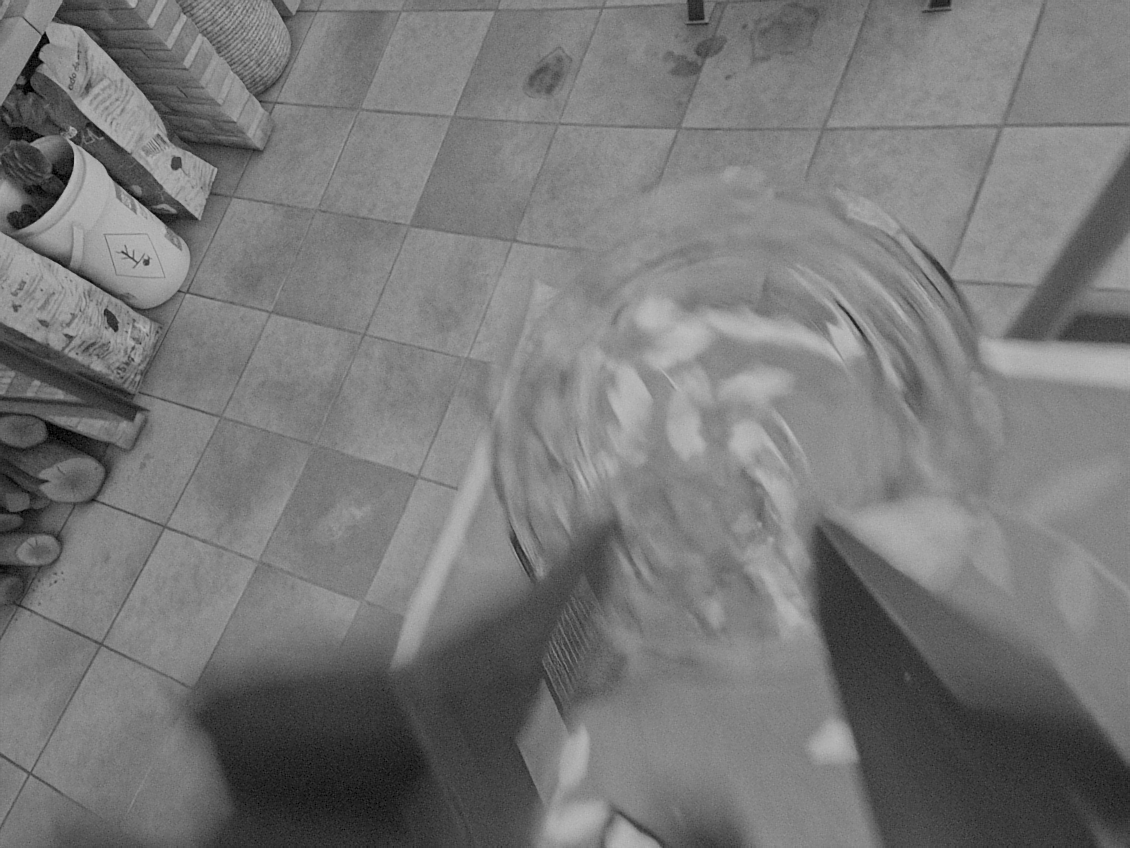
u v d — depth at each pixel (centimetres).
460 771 6.8
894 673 8.0
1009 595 26.4
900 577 8.8
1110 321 43.0
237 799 6.7
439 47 161.1
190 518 146.7
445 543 34.8
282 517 139.0
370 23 171.2
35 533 151.2
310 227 159.6
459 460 129.0
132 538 150.1
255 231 165.2
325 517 135.6
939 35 119.6
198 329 162.3
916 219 111.9
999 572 26.7
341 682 5.6
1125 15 110.1
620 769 29.3
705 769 28.2
